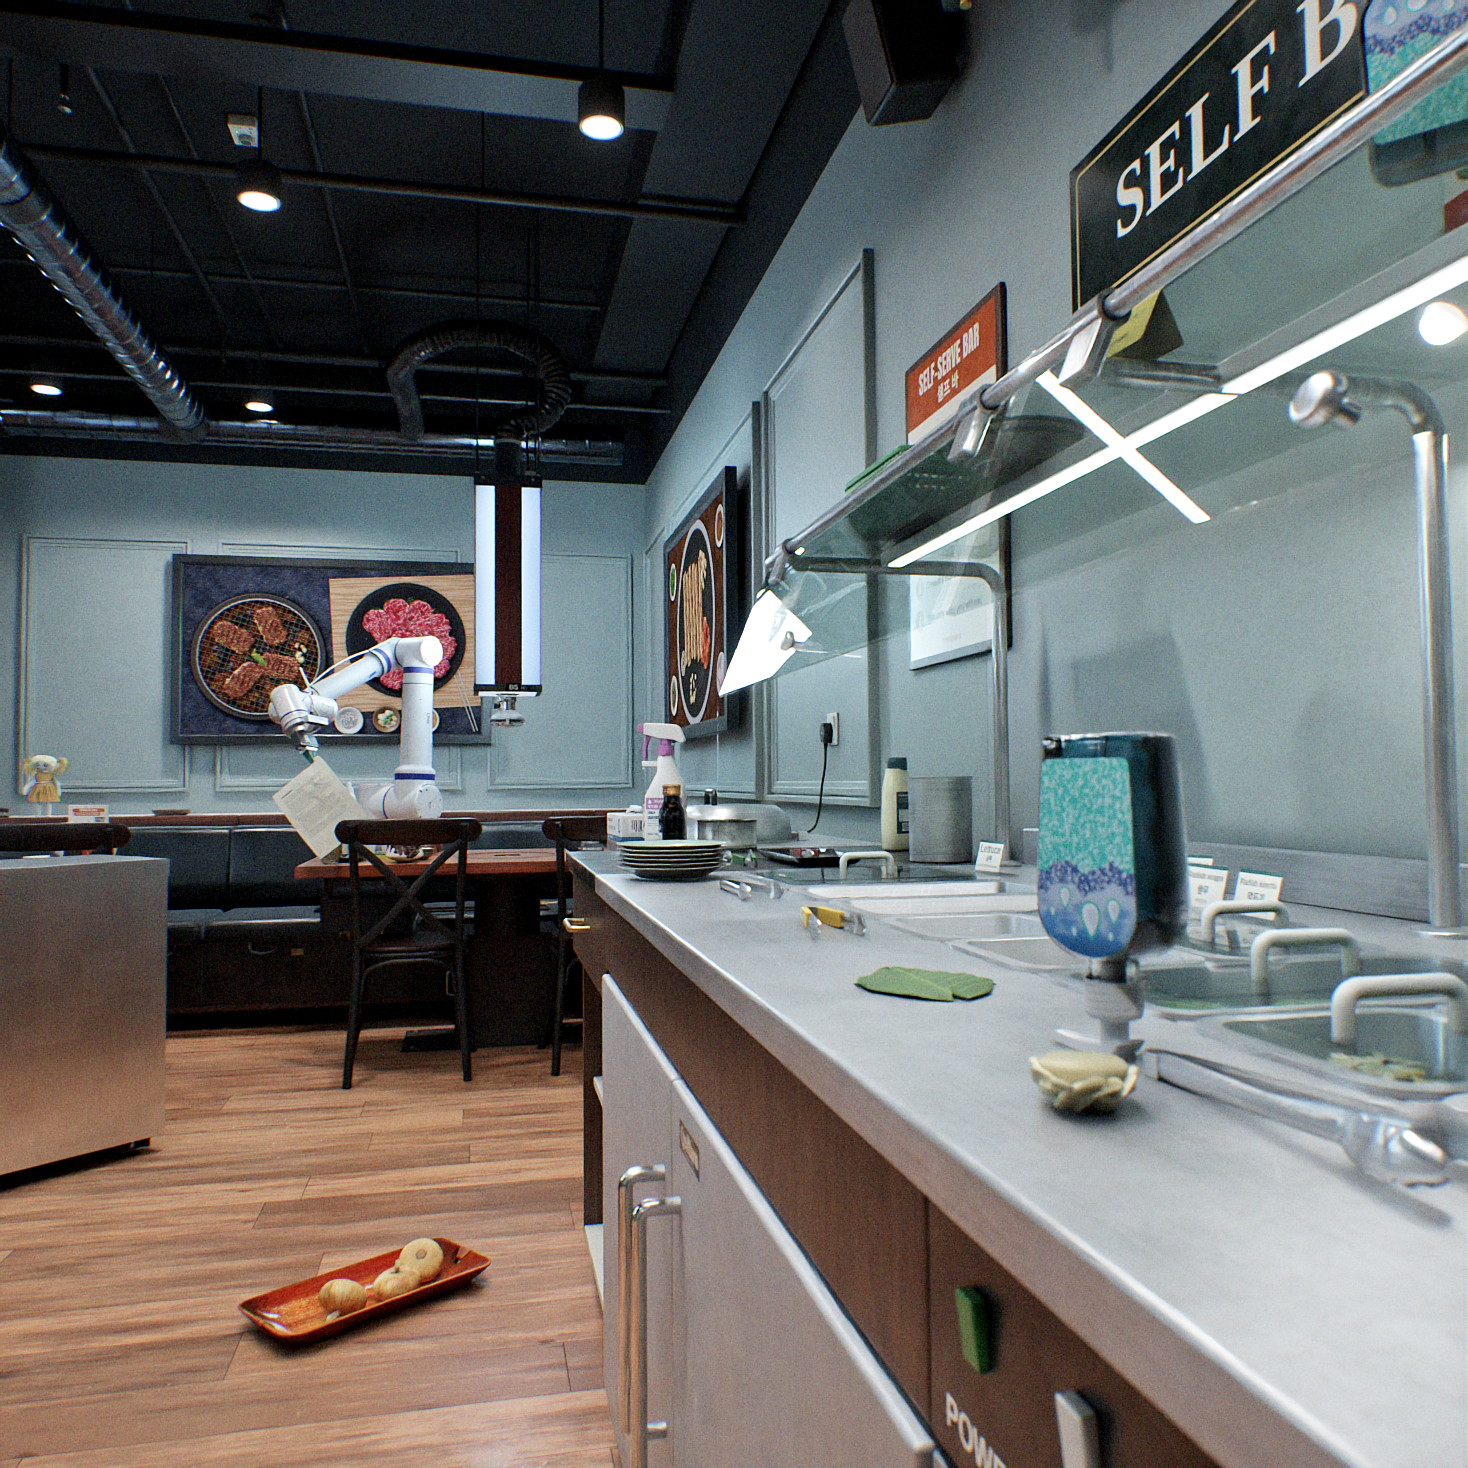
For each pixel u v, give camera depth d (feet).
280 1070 13.822
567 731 21.305
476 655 14.803
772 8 10.124
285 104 12.915
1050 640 6.412
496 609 14.854
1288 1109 1.544
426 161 14.123
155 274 16.330
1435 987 2.037
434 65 10.621
